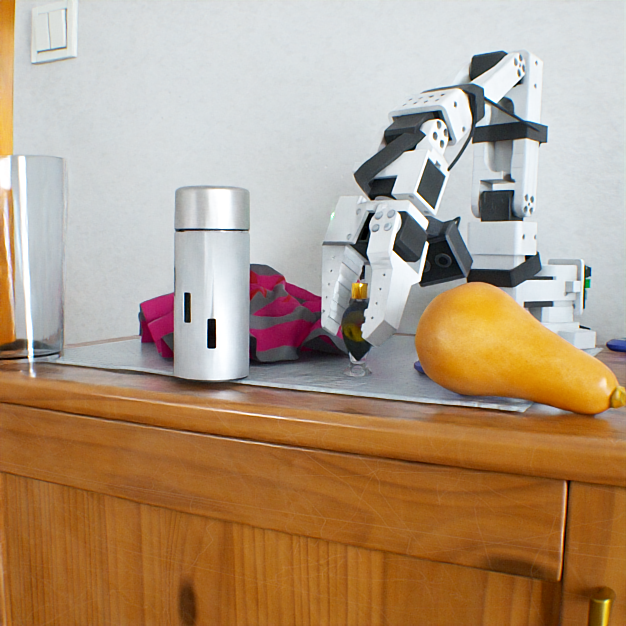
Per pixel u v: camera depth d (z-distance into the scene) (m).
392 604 0.433
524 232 0.650
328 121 0.893
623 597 0.366
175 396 0.474
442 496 0.408
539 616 0.394
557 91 0.770
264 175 0.938
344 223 0.553
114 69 1.036
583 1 0.750
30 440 0.551
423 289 0.854
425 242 0.542
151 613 0.519
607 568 0.369
